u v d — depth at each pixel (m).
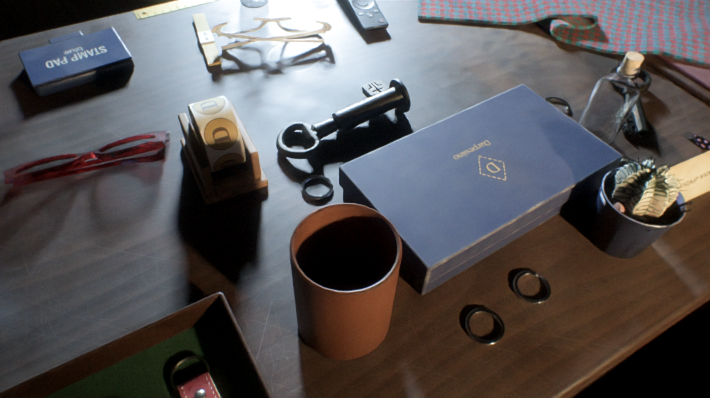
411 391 0.365
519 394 0.367
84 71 0.567
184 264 0.428
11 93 0.563
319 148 0.505
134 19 0.667
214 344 0.378
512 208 0.420
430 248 0.391
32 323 0.390
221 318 0.391
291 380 0.368
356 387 0.366
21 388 0.333
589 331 0.400
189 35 0.647
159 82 0.584
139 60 0.610
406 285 0.422
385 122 0.552
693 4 0.729
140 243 0.440
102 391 0.353
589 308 0.413
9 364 0.369
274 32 0.658
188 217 0.460
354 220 0.362
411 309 0.407
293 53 0.630
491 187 0.434
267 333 0.390
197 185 0.485
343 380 0.369
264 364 0.375
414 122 0.554
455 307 0.410
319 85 0.590
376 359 0.380
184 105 0.559
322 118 0.553
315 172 0.501
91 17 1.696
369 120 0.553
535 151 0.465
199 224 0.455
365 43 0.649
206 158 0.469
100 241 0.440
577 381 0.375
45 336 0.383
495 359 0.383
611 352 0.390
